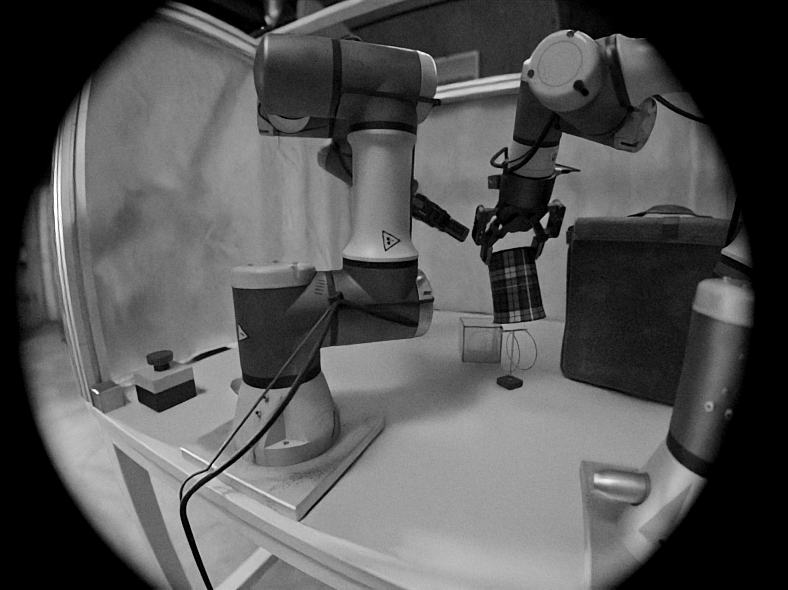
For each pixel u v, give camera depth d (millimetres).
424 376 584
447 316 1033
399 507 291
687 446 184
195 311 691
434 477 331
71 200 410
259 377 327
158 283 595
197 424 426
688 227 388
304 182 948
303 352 337
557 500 287
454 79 1360
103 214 501
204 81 640
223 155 708
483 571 222
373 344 766
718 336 167
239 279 313
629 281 454
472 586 210
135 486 496
